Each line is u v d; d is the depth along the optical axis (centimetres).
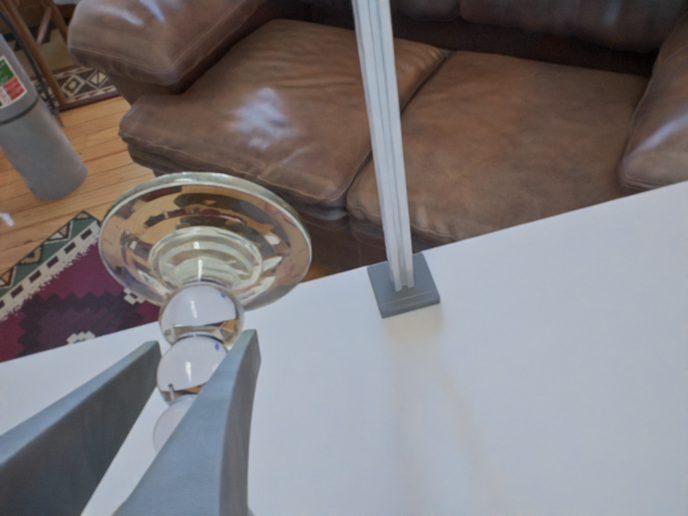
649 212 59.7
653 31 132.1
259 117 140.3
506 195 113.6
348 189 129.5
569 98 128.1
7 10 216.7
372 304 57.6
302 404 51.9
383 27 36.0
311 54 154.7
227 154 139.7
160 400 54.2
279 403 52.3
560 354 51.3
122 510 6.8
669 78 104.4
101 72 258.2
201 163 143.3
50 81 237.7
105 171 214.5
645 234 58.0
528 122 125.1
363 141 134.3
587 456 45.5
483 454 46.8
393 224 49.5
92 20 147.9
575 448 46.1
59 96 242.3
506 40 170.9
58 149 199.3
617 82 131.0
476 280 57.5
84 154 222.7
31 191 207.5
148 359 15.0
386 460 47.7
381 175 45.1
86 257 186.5
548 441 46.7
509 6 145.2
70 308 173.9
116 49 145.7
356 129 134.5
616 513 42.7
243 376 12.6
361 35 36.2
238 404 11.1
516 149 119.7
